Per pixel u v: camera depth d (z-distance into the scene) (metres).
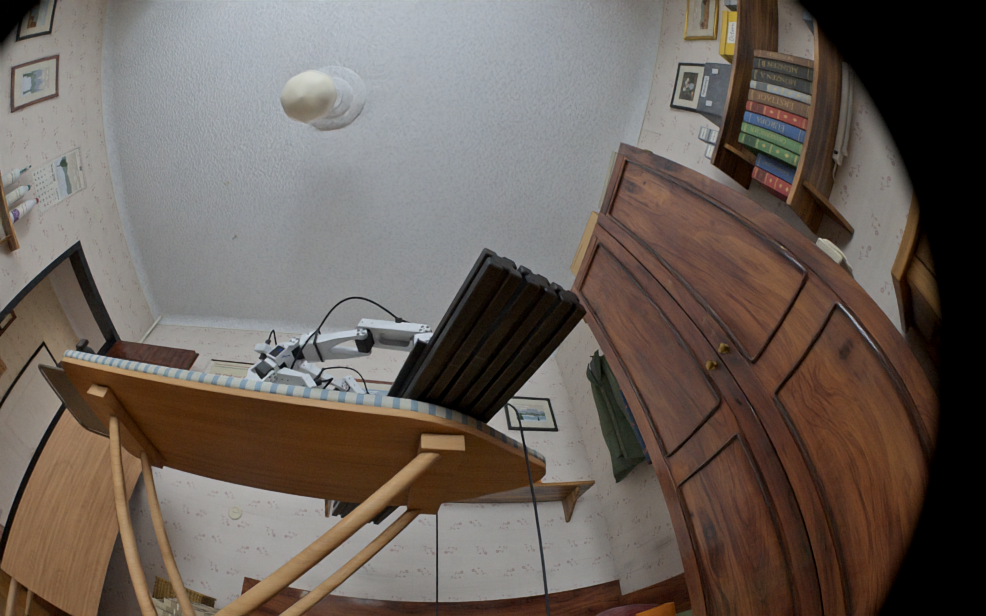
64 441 0.608
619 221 1.066
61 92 0.549
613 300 1.135
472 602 1.211
